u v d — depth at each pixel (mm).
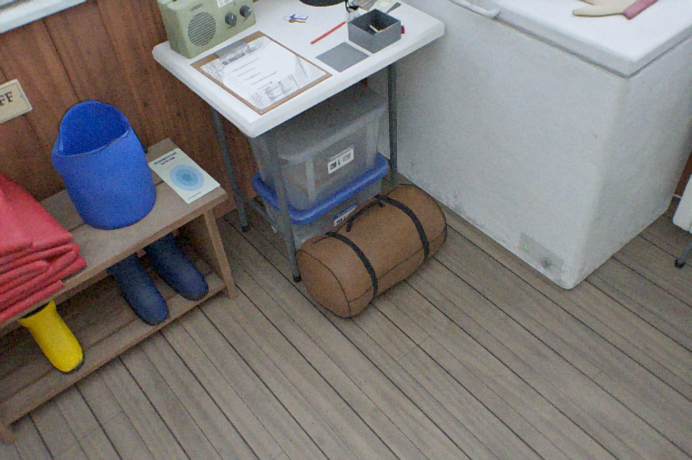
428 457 1760
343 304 1961
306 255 1989
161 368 2007
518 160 1922
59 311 2071
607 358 1925
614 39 1523
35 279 1587
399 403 1872
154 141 2064
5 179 1718
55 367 1927
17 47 1657
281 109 1624
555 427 1794
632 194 1942
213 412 1894
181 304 2055
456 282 2151
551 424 1800
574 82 1619
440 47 1938
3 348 1991
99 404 1939
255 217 2420
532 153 1861
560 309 2052
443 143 2167
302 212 2072
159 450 1828
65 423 1906
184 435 1853
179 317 2133
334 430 1830
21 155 1813
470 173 2135
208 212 1882
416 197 2086
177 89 2020
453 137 2109
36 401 1859
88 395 1962
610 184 1783
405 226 2021
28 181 1867
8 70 1672
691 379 1864
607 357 1928
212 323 2108
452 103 2026
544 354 1948
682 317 2003
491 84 1849
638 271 2132
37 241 1561
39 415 1929
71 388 1983
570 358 1933
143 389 1962
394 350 1992
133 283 1987
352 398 1893
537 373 1907
